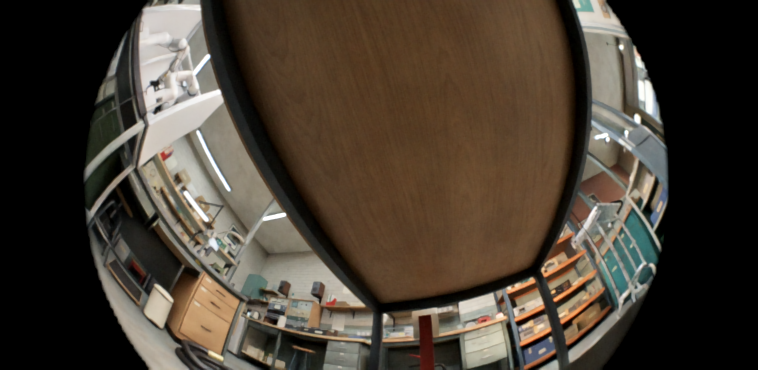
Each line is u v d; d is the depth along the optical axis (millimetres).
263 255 4125
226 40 210
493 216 435
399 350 1783
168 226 747
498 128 313
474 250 513
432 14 213
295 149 364
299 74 282
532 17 164
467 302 2107
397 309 704
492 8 182
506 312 1685
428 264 553
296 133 345
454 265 558
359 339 1627
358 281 604
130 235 492
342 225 473
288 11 209
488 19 198
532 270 581
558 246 1768
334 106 315
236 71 254
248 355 1588
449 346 1659
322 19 225
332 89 298
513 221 444
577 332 631
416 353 1720
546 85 241
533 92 258
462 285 644
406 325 2134
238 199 3344
